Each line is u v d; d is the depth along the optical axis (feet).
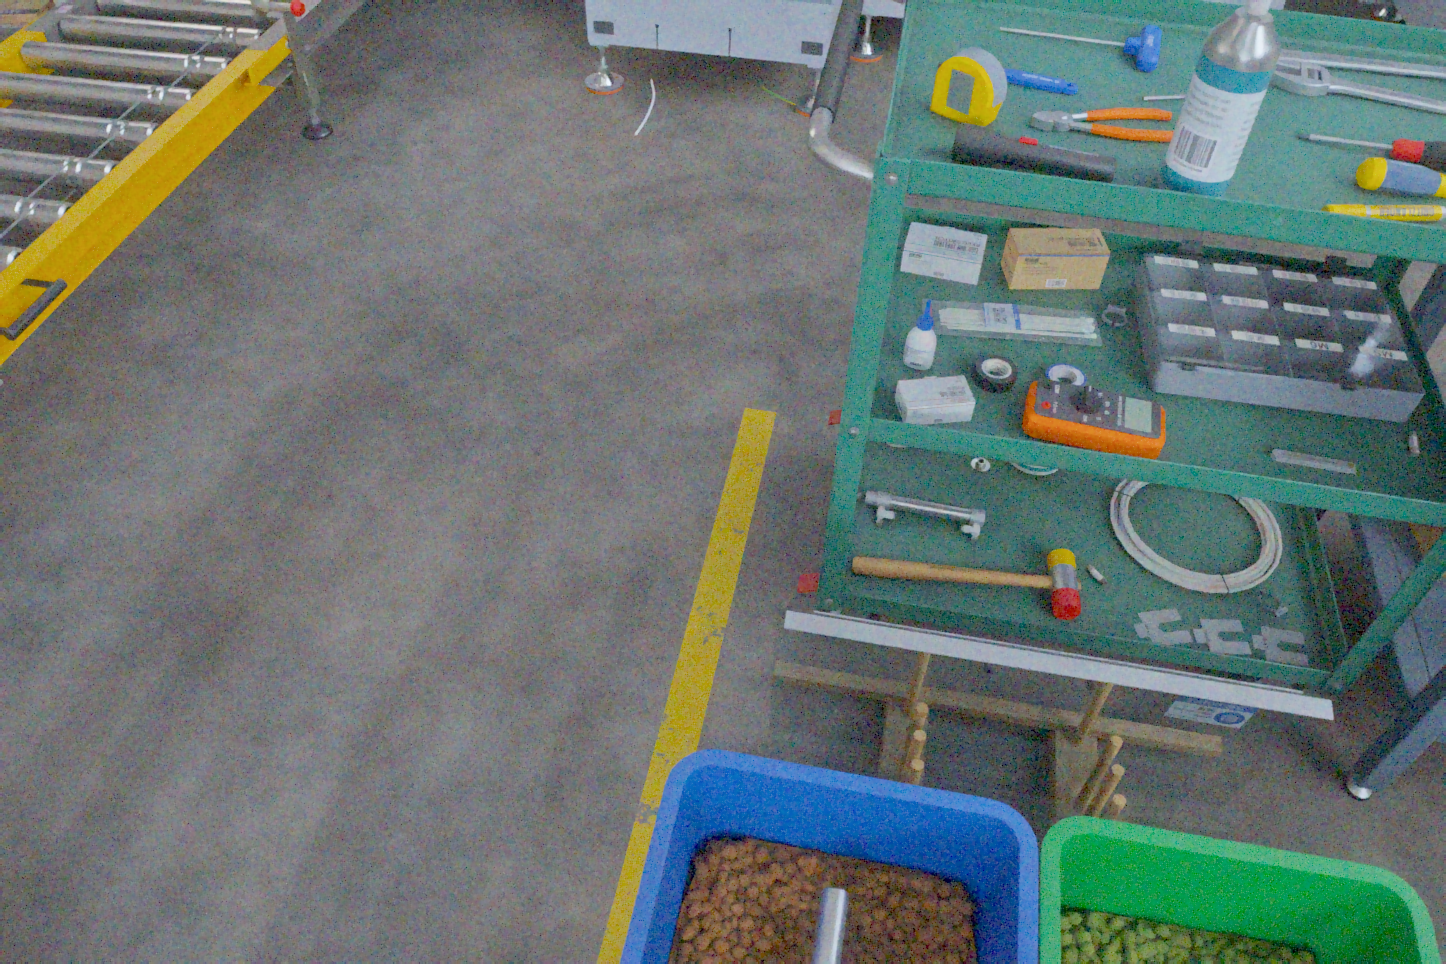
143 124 7.012
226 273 7.511
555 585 5.666
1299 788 4.903
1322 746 5.053
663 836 2.948
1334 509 4.022
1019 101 3.856
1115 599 5.131
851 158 3.416
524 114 9.089
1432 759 5.006
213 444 6.349
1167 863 2.994
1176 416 4.371
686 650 5.395
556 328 7.125
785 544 5.878
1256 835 4.744
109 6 8.527
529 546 5.845
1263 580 5.204
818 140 3.435
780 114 9.137
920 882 3.209
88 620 5.464
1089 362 4.595
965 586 5.176
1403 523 5.163
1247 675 5.050
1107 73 4.024
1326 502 4.004
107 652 5.332
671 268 7.597
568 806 4.814
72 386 6.688
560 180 8.376
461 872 4.596
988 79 3.564
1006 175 3.310
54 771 4.878
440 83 9.463
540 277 7.508
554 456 6.314
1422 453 4.244
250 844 4.662
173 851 4.631
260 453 6.302
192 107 7.235
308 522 5.941
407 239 7.810
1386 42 4.190
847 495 4.487
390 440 6.389
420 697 5.189
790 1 8.480
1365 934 2.969
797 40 8.702
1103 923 3.203
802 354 6.973
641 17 8.821
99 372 6.781
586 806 4.815
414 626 5.474
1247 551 5.345
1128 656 5.400
